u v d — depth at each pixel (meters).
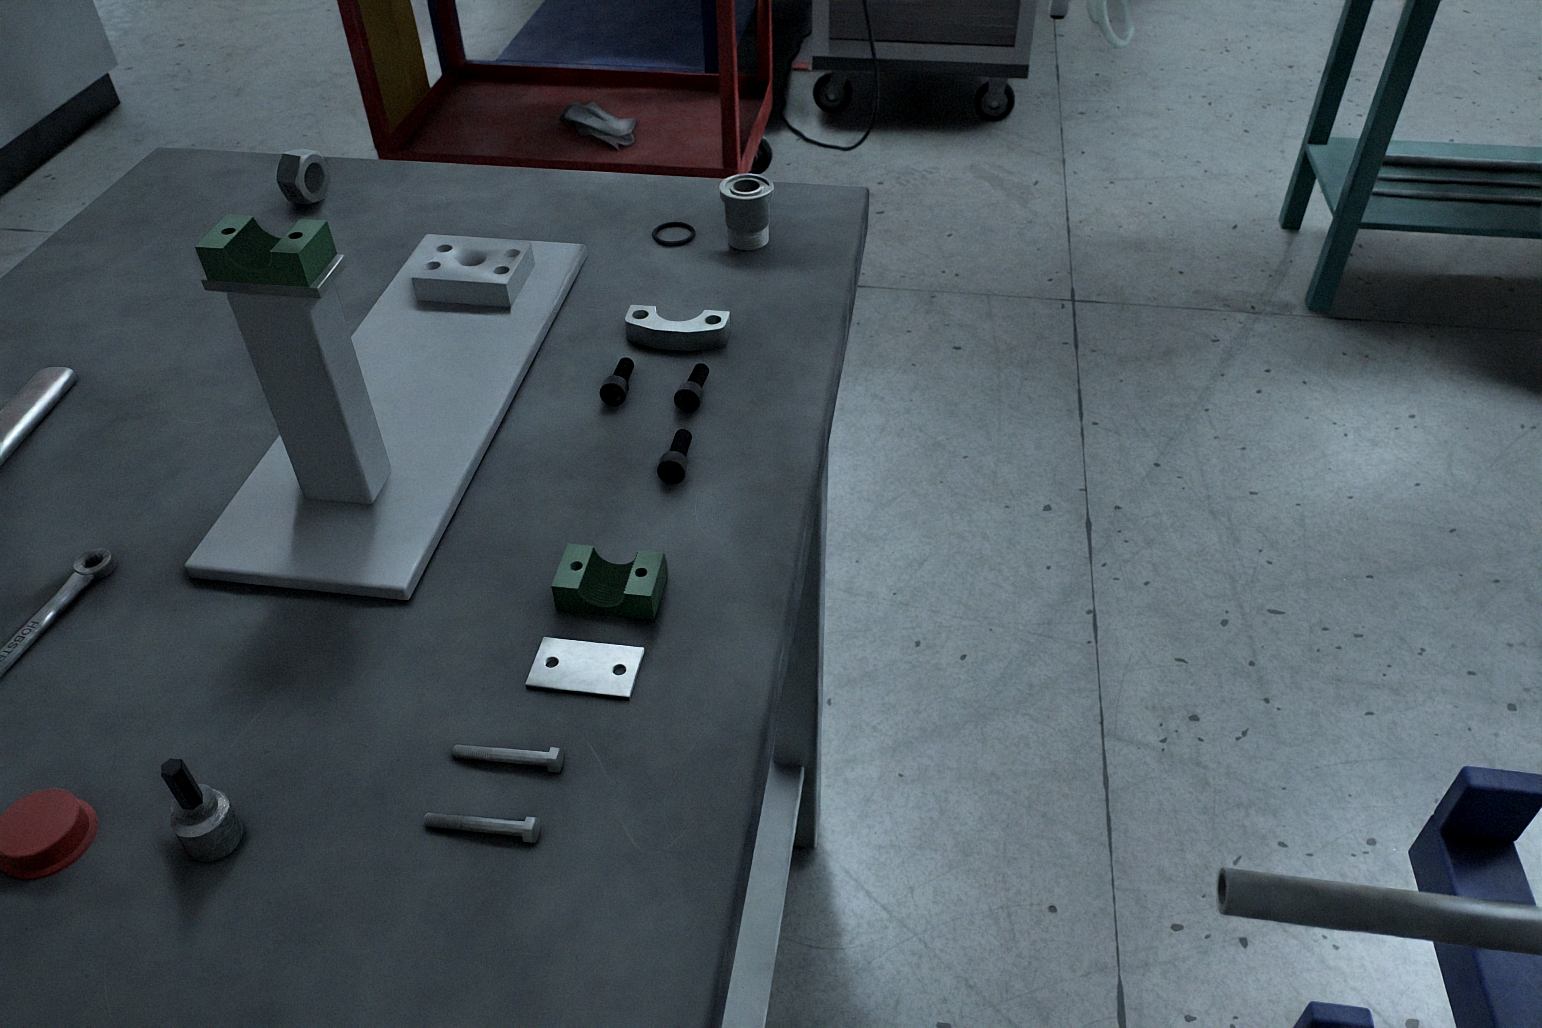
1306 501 1.881
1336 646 1.657
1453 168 2.297
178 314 0.788
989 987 1.303
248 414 0.705
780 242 0.845
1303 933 1.343
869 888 1.394
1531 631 1.671
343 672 0.556
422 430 0.675
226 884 0.475
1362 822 1.448
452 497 0.632
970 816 1.464
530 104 2.655
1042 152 2.806
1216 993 1.293
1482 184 2.246
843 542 1.830
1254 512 1.864
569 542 0.618
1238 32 3.339
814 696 1.222
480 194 0.907
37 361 0.750
